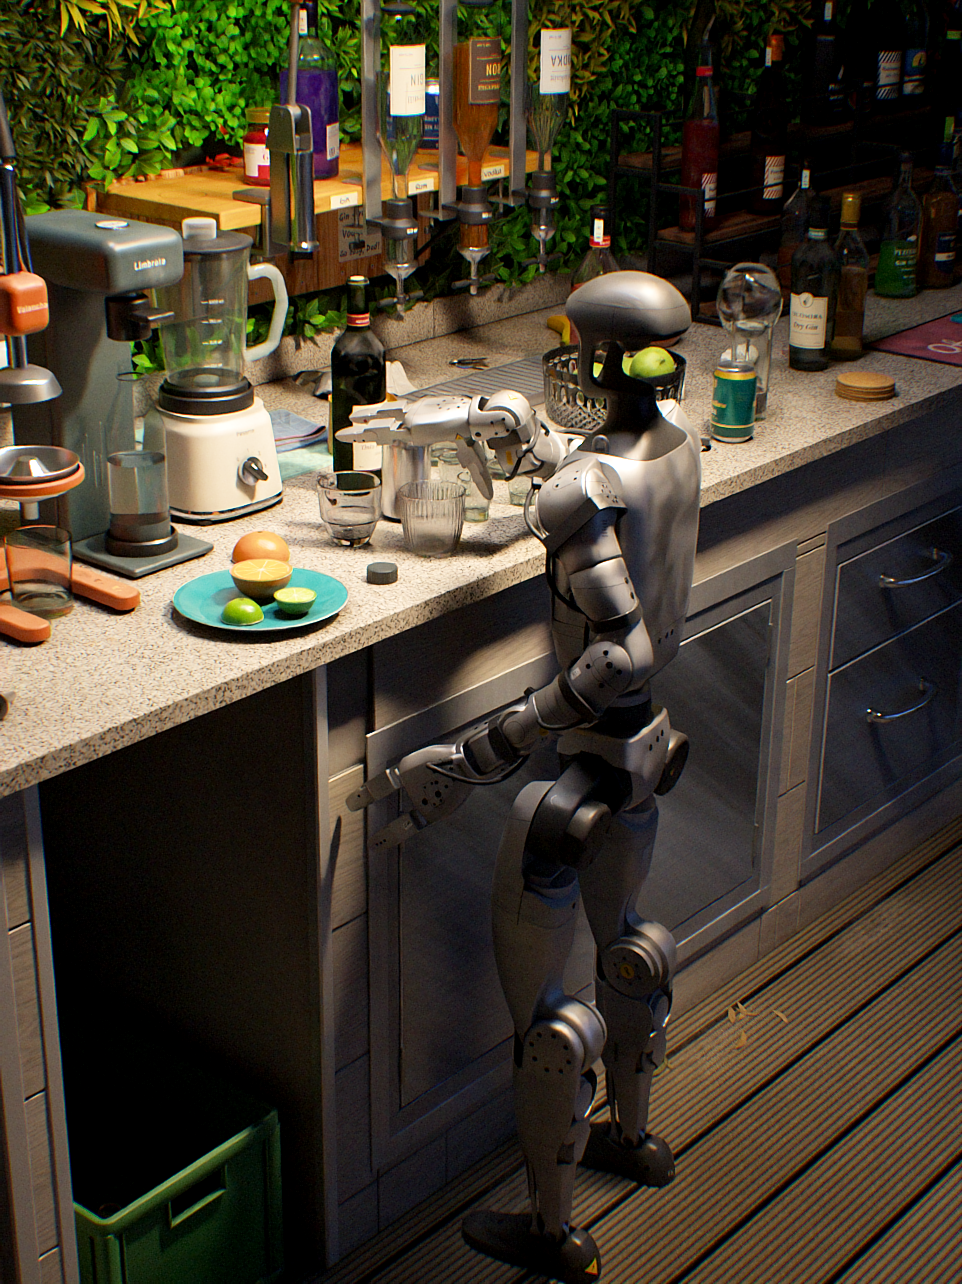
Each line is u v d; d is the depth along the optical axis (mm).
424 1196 2798
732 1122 2977
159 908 2683
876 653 3423
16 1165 2165
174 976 2706
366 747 2433
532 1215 2657
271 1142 2549
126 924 2748
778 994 3301
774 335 3629
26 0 2724
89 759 2051
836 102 4113
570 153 3733
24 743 2023
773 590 3097
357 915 2512
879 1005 3273
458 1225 2755
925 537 3449
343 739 2414
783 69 4162
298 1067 2576
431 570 2493
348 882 2480
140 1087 2729
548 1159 2591
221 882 2571
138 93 2913
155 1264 2437
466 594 2460
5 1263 2225
